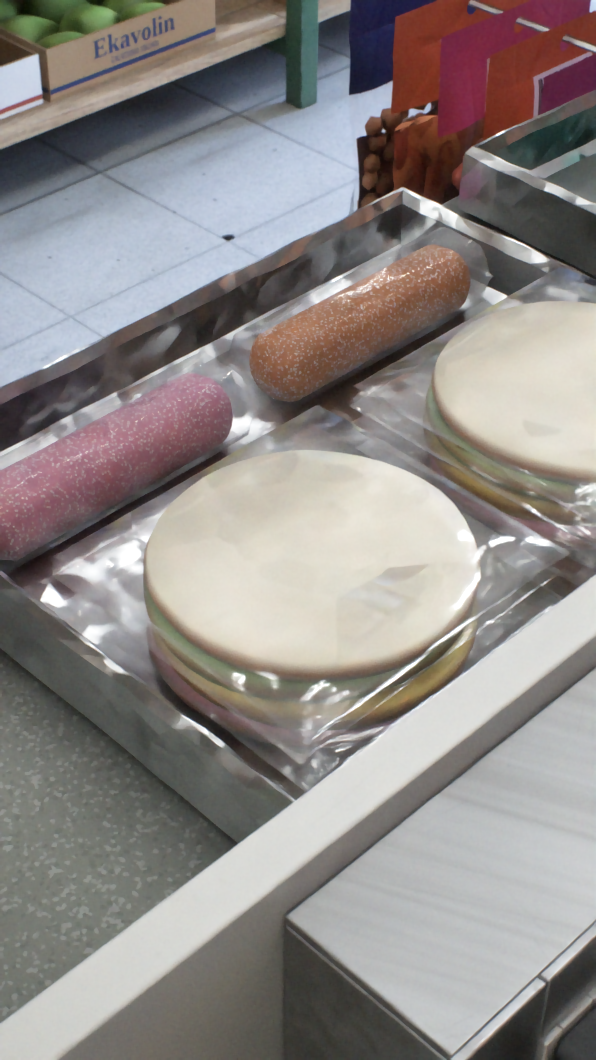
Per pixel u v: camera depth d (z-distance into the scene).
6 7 2.679
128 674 0.415
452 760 0.325
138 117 2.848
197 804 0.415
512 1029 0.287
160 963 0.283
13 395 0.513
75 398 0.532
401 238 0.618
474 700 0.332
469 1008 0.287
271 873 0.298
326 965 0.299
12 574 0.479
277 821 0.307
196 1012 0.297
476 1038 0.281
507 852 0.314
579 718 0.341
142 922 0.290
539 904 0.304
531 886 0.308
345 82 2.961
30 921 0.393
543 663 0.340
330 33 3.123
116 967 0.283
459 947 0.297
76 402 0.534
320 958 0.299
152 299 2.401
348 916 0.302
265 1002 0.315
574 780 0.328
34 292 2.413
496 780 0.327
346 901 0.305
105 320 2.357
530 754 0.333
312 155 2.747
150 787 0.425
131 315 2.368
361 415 0.541
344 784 0.314
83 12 2.632
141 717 0.416
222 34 2.776
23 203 2.615
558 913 0.303
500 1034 0.283
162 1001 0.286
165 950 0.285
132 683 0.414
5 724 0.442
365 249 0.606
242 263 2.480
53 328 2.340
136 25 2.623
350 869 0.310
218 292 0.559
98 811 0.419
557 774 0.329
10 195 2.634
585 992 0.307
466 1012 0.287
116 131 2.808
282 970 0.314
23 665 0.454
